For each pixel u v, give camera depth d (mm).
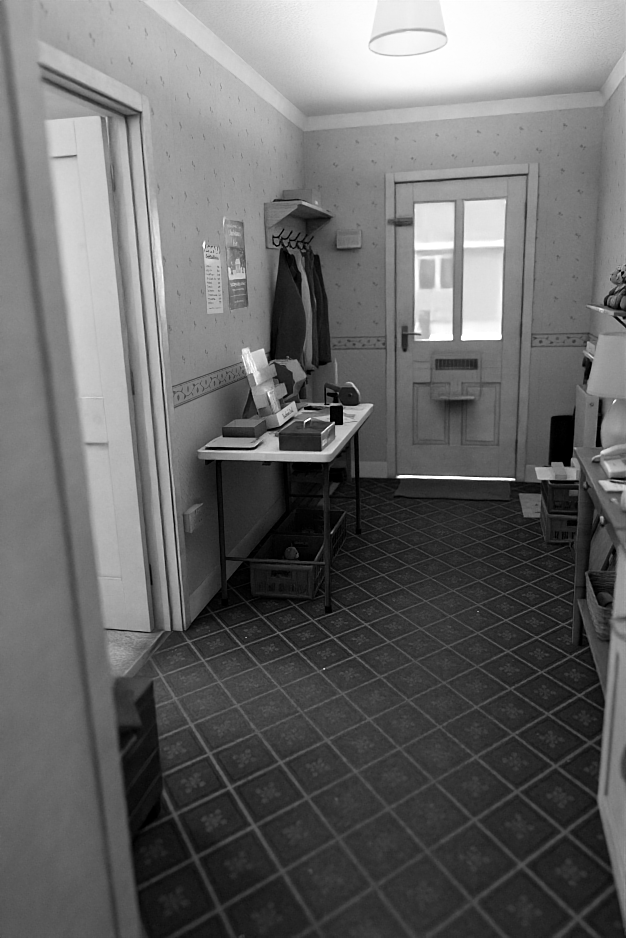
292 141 4562
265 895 1721
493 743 2251
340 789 2071
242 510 3787
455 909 1665
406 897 1702
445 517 4384
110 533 2975
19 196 1066
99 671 1315
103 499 2942
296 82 3937
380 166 4771
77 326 2772
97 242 2653
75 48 2147
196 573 3187
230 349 3540
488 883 1733
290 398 4047
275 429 3411
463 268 4824
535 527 4157
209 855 1847
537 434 4980
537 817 1938
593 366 2498
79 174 2618
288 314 4132
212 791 2081
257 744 2286
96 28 2258
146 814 1907
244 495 3813
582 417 4230
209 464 3305
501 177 4626
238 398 3677
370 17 3001
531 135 4523
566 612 3102
